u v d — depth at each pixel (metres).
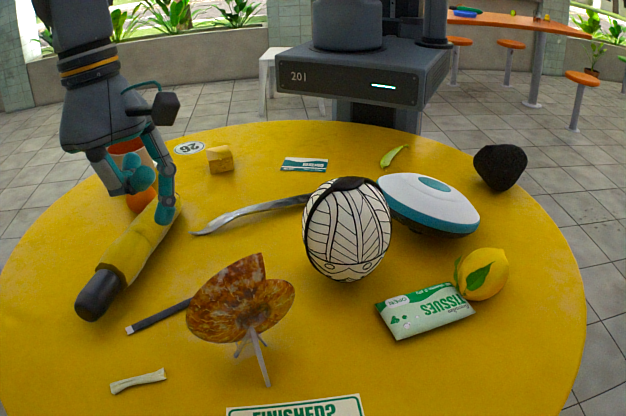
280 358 0.430
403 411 0.370
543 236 0.587
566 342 0.417
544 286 0.498
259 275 0.351
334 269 0.467
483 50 4.206
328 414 0.372
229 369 0.419
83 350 0.433
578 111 2.795
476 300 0.468
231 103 3.438
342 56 0.770
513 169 0.661
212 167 0.774
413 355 0.426
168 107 0.322
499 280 0.458
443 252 0.568
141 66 3.874
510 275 0.521
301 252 0.580
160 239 0.587
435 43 0.848
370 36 0.781
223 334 0.384
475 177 0.744
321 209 0.448
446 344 0.435
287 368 0.419
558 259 0.541
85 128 0.333
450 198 0.546
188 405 0.381
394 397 0.384
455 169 0.771
